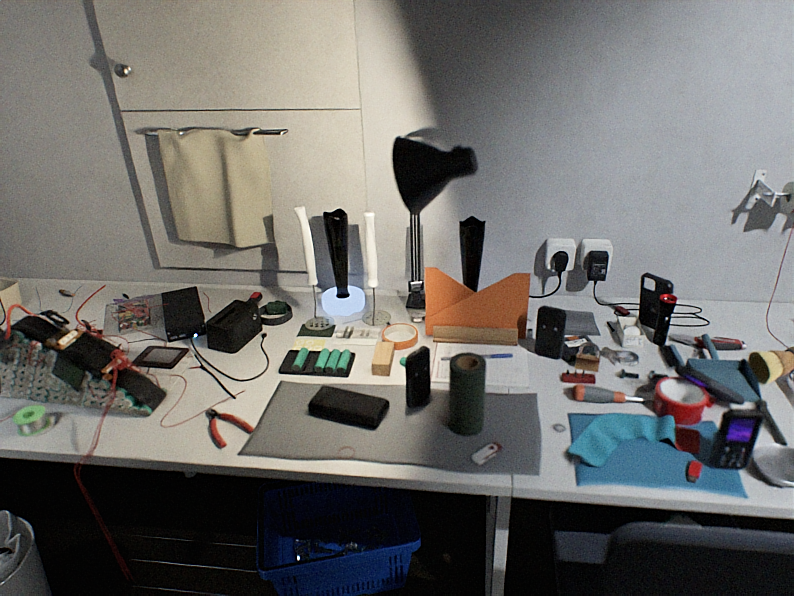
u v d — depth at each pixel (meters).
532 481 1.038
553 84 1.358
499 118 1.411
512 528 1.840
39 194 1.680
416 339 1.423
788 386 1.237
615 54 1.311
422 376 1.198
